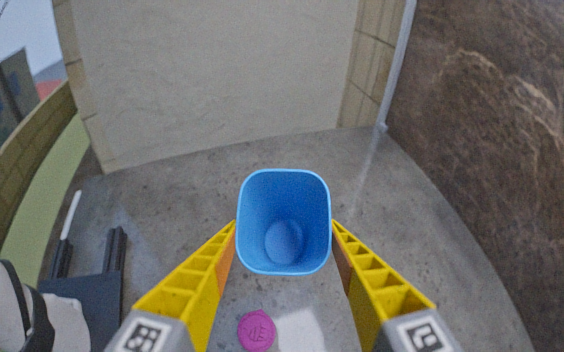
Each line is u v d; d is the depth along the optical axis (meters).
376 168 0.689
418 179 0.671
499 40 0.294
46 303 0.172
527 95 0.260
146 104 0.890
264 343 0.289
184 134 1.079
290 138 0.764
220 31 0.818
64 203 1.374
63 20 0.442
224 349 0.318
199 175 0.607
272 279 0.421
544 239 0.244
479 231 0.478
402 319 0.055
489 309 0.336
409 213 0.561
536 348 0.195
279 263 0.217
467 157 0.504
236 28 0.834
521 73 0.260
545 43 0.158
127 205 0.507
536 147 0.261
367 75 0.998
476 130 0.454
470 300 0.365
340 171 0.662
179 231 0.476
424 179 0.675
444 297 0.382
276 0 0.800
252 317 0.316
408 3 0.541
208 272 0.086
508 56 0.284
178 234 0.470
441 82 0.543
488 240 0.443
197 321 0.067
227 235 0.125
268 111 1.179
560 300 0.158
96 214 0.470
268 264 0.179
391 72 0.728
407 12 0.556
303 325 0.360
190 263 0.095
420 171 0.704
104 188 0.538
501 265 0.388
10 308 0.088
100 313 0.272
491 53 0.334
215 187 0.580
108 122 0.846
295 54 1.009
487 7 0.287
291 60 1.024
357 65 1.054
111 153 0.951
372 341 0.061
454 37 0.438
